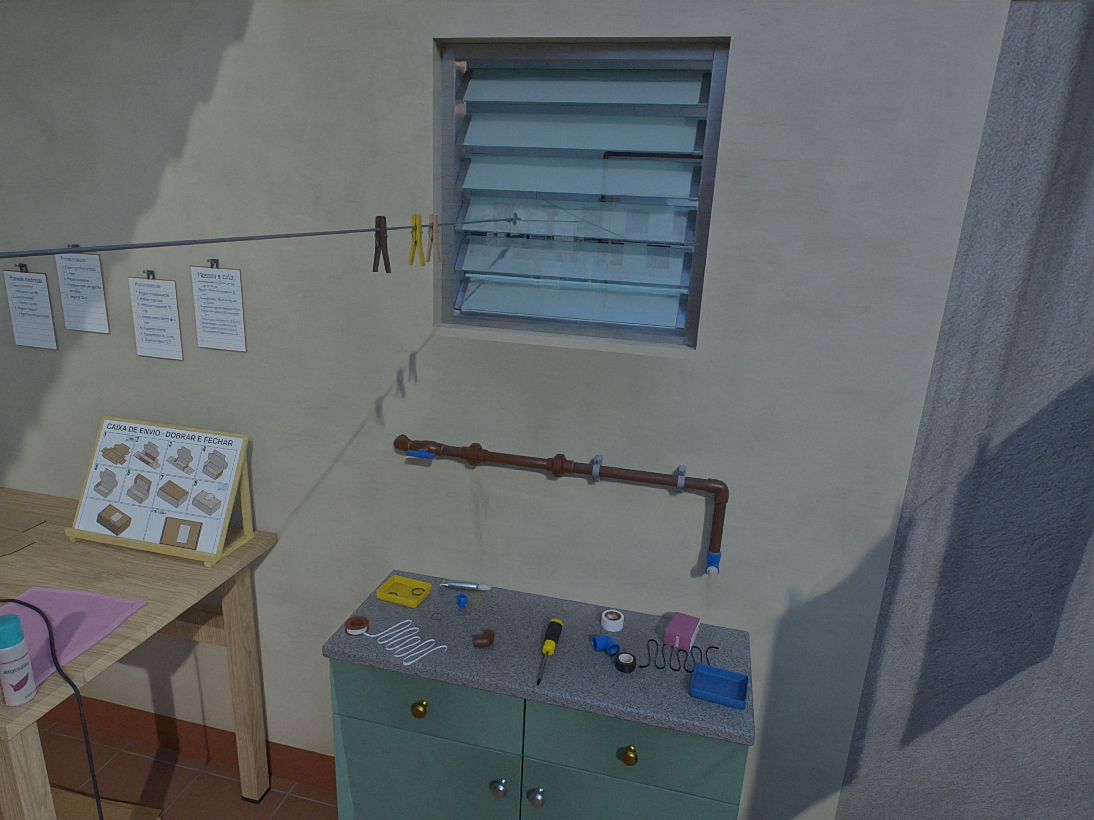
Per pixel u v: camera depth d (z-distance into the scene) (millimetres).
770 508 1520
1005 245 1276
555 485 1629
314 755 2063
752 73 1297
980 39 1199
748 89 1305
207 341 1741
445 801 1545
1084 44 1167
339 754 1583
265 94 1534
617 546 1635
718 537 1524
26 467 2020
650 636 1570
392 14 1422
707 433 1508
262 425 1781
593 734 1398
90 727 2272
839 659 1580
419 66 1438
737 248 1388
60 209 1746
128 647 1395
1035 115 1211
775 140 1318
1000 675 1501
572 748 1421
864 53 1246
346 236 1581
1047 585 1425
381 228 876
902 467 1429
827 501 1486
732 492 1531
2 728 1159
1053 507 1381
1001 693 1511
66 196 1731
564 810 1471
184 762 2162
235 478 1715
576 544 1659
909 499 1444
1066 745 1509
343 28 1454
